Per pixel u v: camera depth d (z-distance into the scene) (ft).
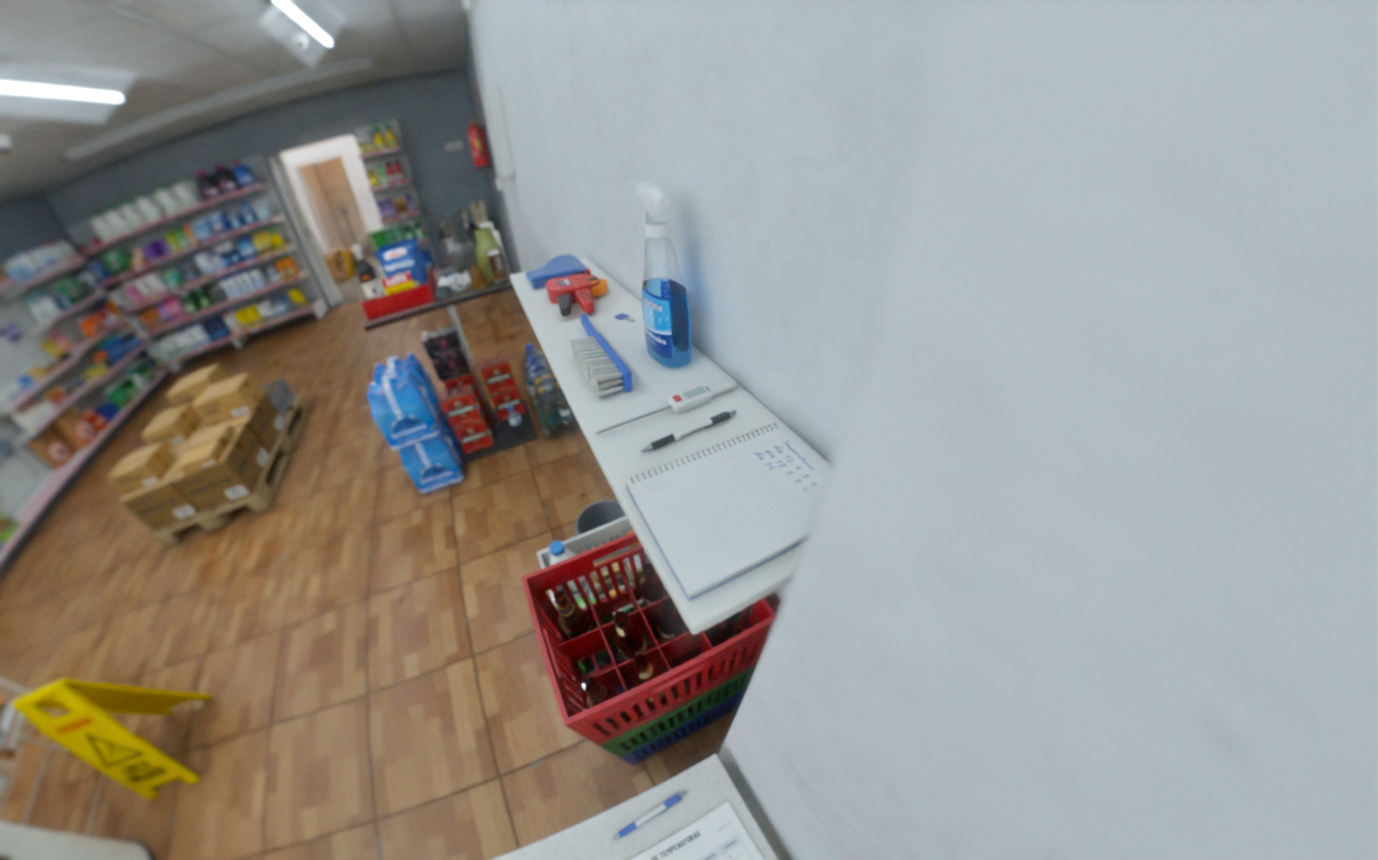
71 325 7.197
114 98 3.781
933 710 0.395
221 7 3.356
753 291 1.603
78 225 7.272
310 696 3.622
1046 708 0.256
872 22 0.719
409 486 6.477
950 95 0.198
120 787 2.194
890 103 0.789
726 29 1.123
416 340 11.189
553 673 1.938
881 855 0.628
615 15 1.696
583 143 2.825
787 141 1.129
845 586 0.501
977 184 0.210
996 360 0.243
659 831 1.636
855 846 0.747
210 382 6.368
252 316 11.976
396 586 4.946
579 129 2.800
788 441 1.566
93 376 7.446
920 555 0.364
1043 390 0.218
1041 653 0.256
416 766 3.228
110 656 3.346
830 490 0.472
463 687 3.958
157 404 9.375
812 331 1.372
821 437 1.524
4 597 3.462
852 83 0.848
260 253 11.089
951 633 0.347
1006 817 0.308
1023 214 0.193
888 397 0.347
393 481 6.572
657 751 3.481
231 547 5.225
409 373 5.483
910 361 0.312
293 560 5.146
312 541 5.461
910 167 0.249
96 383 7.534
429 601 4.803
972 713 0.338
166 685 3.287
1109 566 0.198
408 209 13.661
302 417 8.153
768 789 1.439
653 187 1.636
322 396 8.989
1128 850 0.181
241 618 4.266
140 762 2.161
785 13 0.904
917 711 0.423
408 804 2.923
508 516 5.982
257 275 11.410
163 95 5.145
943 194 0.234
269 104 9.280
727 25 1.110
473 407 6.591
